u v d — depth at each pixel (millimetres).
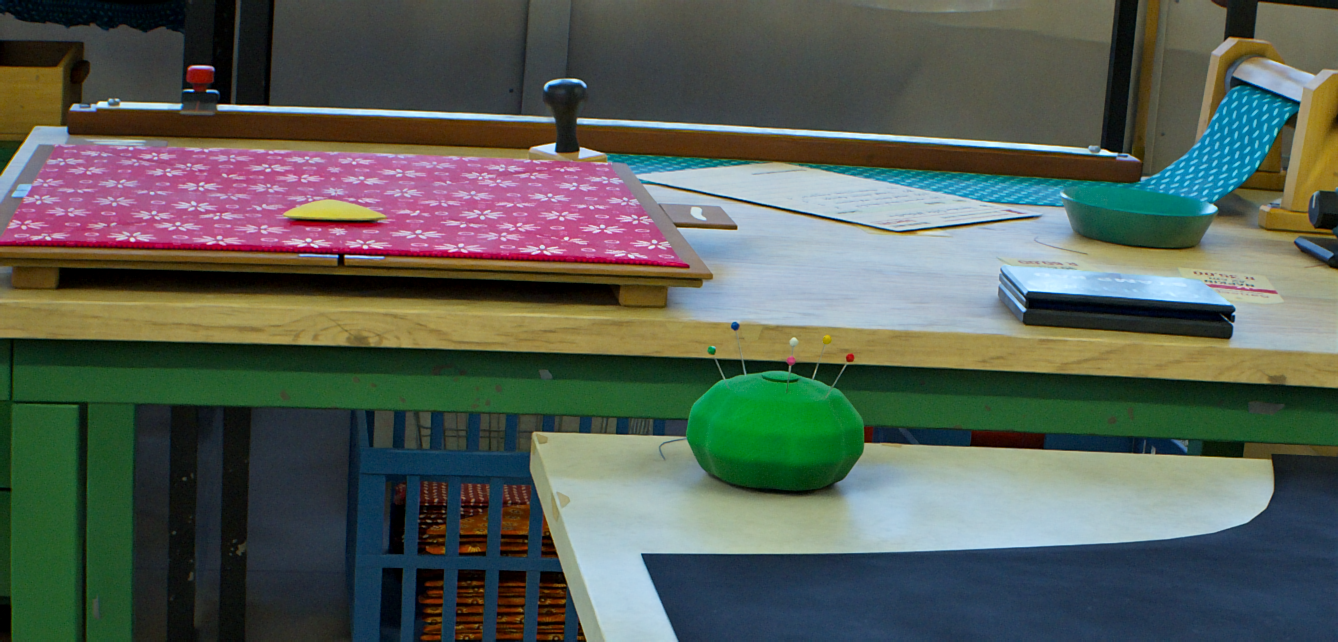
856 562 1038
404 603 3201
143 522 3688
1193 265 1533
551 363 1259
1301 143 1679
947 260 1471
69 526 1236
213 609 3352
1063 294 1310
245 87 2994
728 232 1497
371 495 3152
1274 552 1106
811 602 984
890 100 5347
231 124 1703
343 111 1728
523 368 1257
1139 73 5413
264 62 2990
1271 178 1870
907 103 5355
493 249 1267
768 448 1110
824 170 1757
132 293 1217
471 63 5157
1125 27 4484
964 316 1320
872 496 1137
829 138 1787
